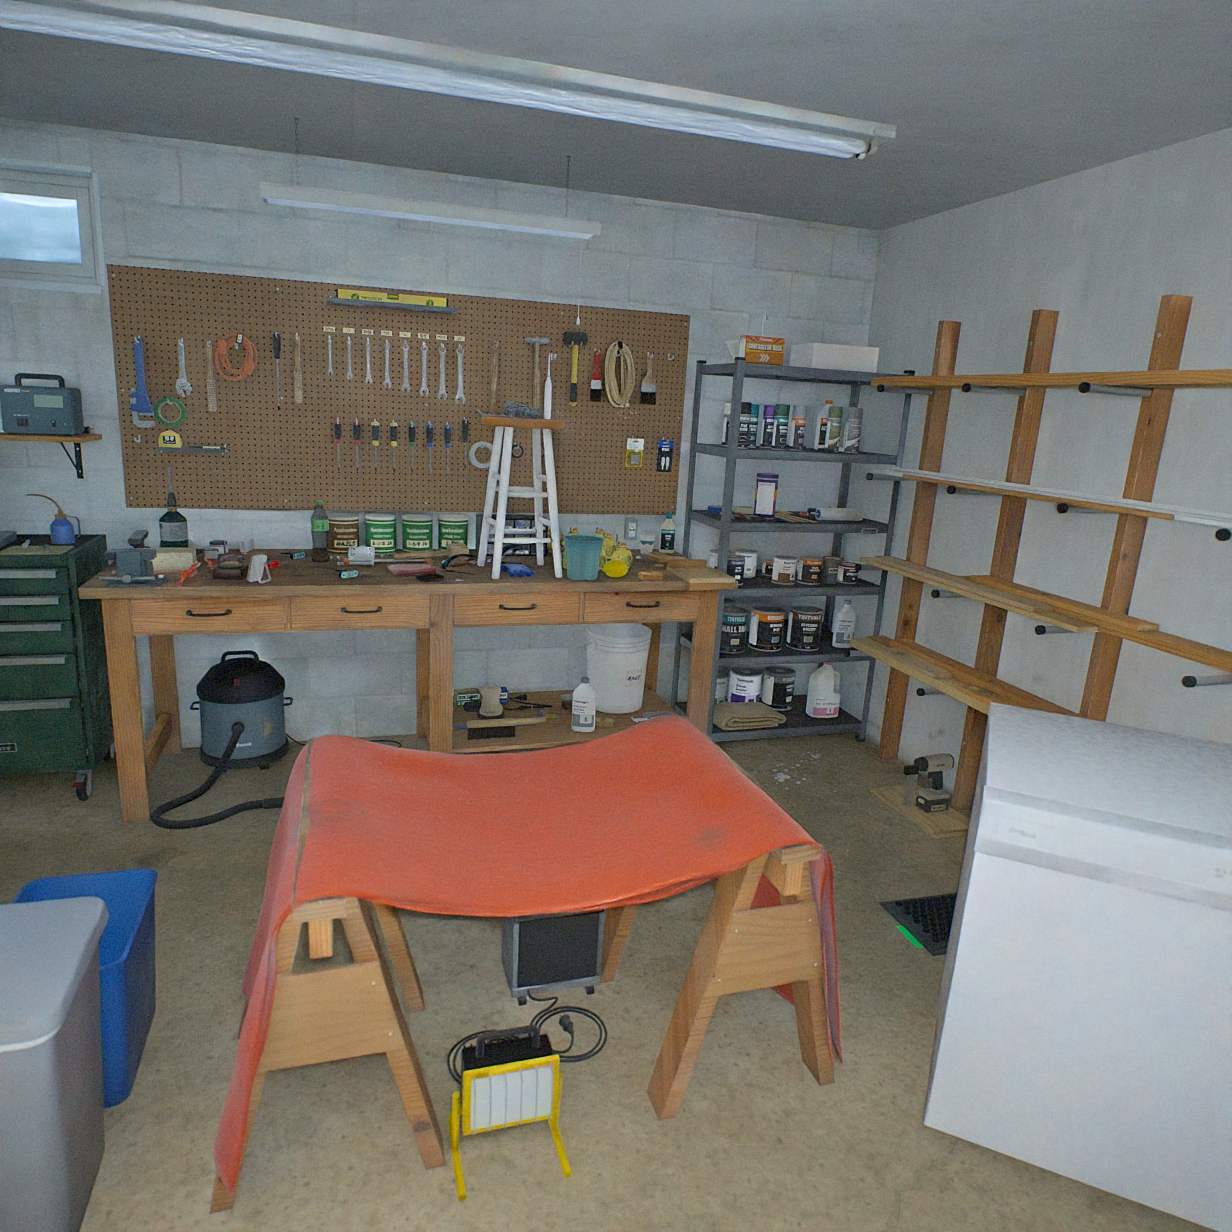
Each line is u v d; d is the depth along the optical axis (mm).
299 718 3815
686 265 3817
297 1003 1549
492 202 3514
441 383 3573
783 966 1872
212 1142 1775
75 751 3116
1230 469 2462
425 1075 1986
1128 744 1932
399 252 3459
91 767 3168
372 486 3638
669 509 4066
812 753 4023
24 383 3190
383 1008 1604
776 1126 1896
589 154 3077
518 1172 1748
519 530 3460
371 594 3026
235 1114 1541
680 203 3738
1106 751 1883
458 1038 2108
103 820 3053
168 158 3147
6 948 1499
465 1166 1754
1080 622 2725
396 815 1816
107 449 3327
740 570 3839
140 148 3113
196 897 2627
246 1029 1513
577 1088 1973
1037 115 2437
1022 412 3110
